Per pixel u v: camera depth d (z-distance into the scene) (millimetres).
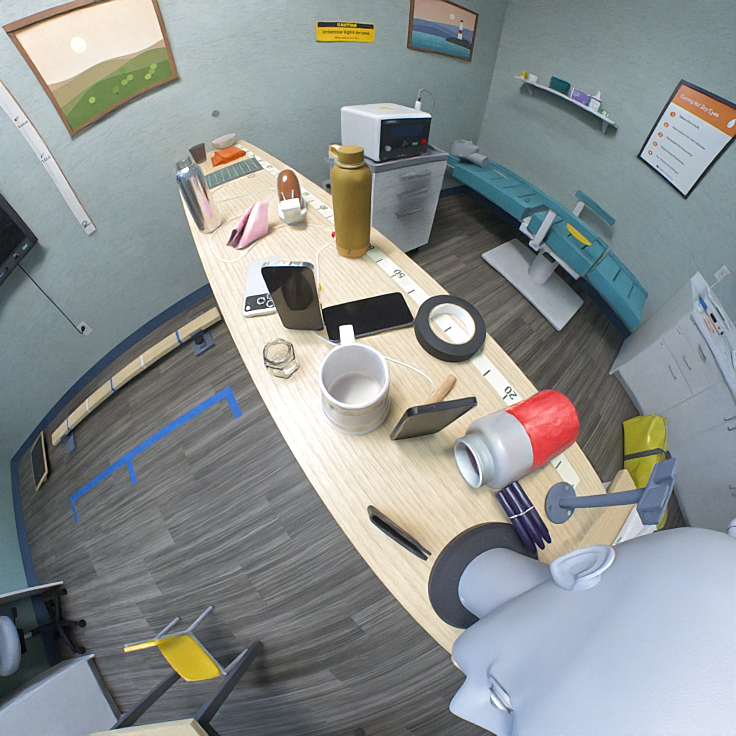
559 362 1446
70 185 490
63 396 1179
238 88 698
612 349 1504
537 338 1522
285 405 378
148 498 1054
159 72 385
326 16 477
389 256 516
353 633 819
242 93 734
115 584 744
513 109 1235
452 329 439
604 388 1362
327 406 316
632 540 89
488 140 1662
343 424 336
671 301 948
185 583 867
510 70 935
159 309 1447
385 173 1025
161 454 1172
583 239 1208
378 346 423
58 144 306
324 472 338
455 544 278
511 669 64
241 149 827
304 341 425
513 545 266
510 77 994
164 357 1435
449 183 2100
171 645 481
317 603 894
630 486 444
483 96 1292
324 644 782
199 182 446
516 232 2037
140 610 703
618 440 1195
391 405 380
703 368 614
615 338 1553
